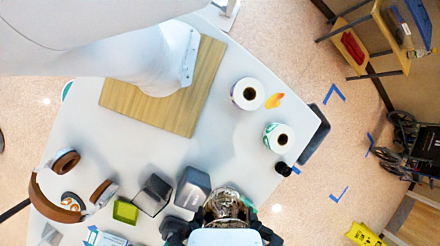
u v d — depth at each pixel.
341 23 1.069
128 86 0.365
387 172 1.750
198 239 0.168
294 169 1.360
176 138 0.413
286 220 1.444
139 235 0.431
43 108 0.897
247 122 0.442
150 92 0.341
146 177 0.412
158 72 0.232
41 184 0.346
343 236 1.748
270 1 1.114
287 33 1.177
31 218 0.344
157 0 0.061
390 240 1.840
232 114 0.431
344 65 1.324
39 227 0.354
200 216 0.226
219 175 0.449
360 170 1.575
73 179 0.370
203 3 0.080
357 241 1.548
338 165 1.473
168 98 0.388
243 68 0.419
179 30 0.296
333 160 1.446
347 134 1.439
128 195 0.409
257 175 0.471
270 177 0.480
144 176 0.411
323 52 1.261
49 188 0.354
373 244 1.352
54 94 0.907
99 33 0.070
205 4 0.083
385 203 1.899
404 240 1.620
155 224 0.436
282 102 0.453
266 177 0.478
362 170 1.584
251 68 0.423
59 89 0.912
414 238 1.484
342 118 1.396
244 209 0.261
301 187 1.410
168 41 0.256
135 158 0.400
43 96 0.884
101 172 0.386
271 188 0.487
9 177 0.858
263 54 1.167
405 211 1.913
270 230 0.194
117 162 0.392
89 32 0.064
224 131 0.433
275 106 0.446
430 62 0.714
